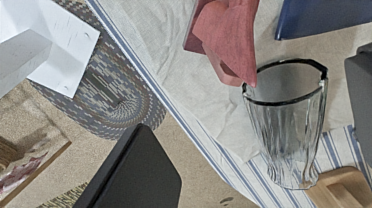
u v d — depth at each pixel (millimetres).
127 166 57
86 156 1621
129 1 252
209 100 332
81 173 1737
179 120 357
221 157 412
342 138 382
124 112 1375
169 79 309
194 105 337
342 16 251
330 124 362
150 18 262
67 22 1050
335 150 399
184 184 1844
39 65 1065
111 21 266
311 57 296
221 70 185
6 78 786
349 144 390
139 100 1319
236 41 176
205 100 332
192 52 287
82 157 1627
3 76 771
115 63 1176
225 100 333
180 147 1576
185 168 1719
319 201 465
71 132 1477
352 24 259
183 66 298
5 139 1507
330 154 405
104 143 1544
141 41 275
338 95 331
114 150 62
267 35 278
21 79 927
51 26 1063
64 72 1197
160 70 301
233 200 1977
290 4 244
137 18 262
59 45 1113
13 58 862
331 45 289
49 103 1337
